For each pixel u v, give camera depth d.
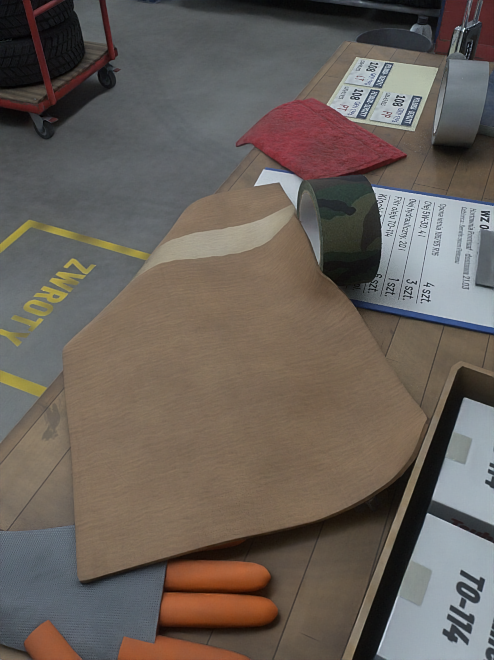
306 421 0.482
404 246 0.658
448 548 0.318
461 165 0.781
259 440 0.469
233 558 0.419
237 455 0.460
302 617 0.391
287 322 0.565
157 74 3.097
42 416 0.506
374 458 0.448
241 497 0.434
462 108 0.739
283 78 3.048
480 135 0.836
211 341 0.540
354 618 0.390
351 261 0.548
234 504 0.429
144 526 0.417
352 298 0.600
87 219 2.205
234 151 2.541
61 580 0.396
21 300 1.900
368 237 0.540
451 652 0.283
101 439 0.481
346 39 3.405
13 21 2.373
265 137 0.821
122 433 0.482
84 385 0.518
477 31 0.948
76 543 0.410
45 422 0.502
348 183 0.553
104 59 2.820
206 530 0.412
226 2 3.864
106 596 0.387
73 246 2.093
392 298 0.599
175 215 2.218
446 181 0.755
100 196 2.311
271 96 2.906
